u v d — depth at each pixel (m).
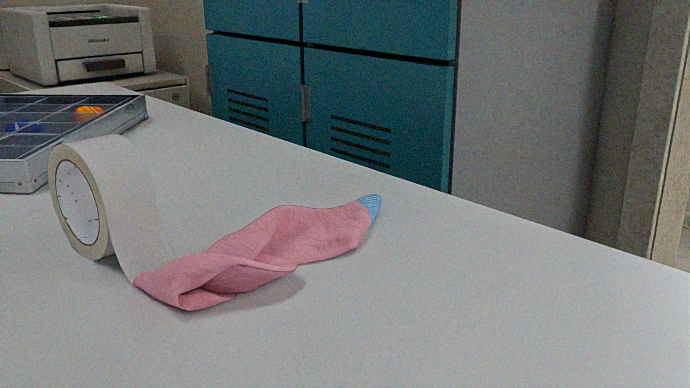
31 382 0.356
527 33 0.894
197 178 0.694
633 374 0.360
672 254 1.198
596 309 0.427
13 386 0.353
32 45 1.841
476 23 0.809
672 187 1.107
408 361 0.372
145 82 1.943
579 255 0.506
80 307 0.434
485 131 0.883
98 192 0.459
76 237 0.509
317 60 0.979
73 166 0.509
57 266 0.493
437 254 0.509
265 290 0.455
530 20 0.891
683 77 1.016
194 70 2.177
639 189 1.095
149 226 0.488
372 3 0.865
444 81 0.804
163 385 0.353
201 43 2.100
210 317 0.420
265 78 1.094
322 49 0.973
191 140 0.845
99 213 0.468
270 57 1.069
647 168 1.077
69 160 0.480
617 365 0.368
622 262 0.494
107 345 0.390
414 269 0.484
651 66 1.033
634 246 1.127
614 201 1.151
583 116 1.072
